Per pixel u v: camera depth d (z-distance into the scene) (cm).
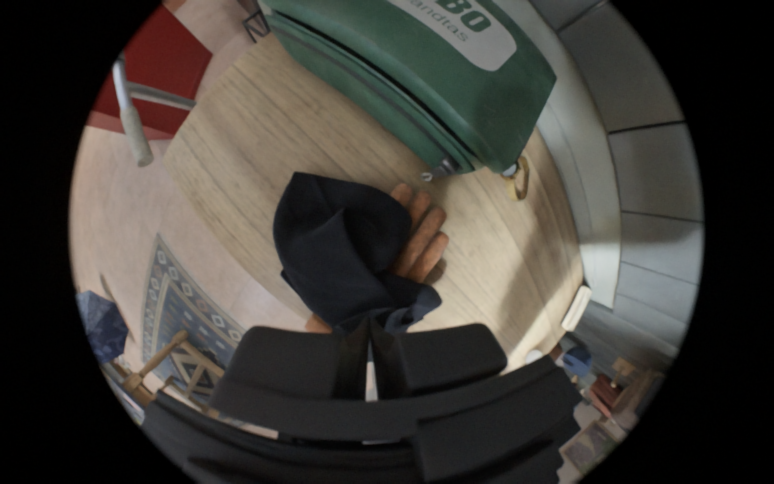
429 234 14.9
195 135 11.5
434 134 10.6
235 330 91.8
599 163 13.2
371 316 12.5
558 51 8.3
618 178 10.7
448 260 18.9
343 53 8.2
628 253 13.1
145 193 61.3
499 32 7.2
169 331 78.6
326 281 12.5
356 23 6.1
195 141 11.7
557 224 22.1
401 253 15.1
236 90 11.7
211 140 12.2
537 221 20.8
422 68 7.2
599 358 32.7
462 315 20.8
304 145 14.4
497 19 7.0
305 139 14.3
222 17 46.7
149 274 69.3
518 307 23.2
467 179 17.7
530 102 8.6
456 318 20.7
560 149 17.5
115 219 51.7
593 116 10.3
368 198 15.2
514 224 19.9
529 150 18.7
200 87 60.0
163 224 69.8
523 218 20.1
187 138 11.3
